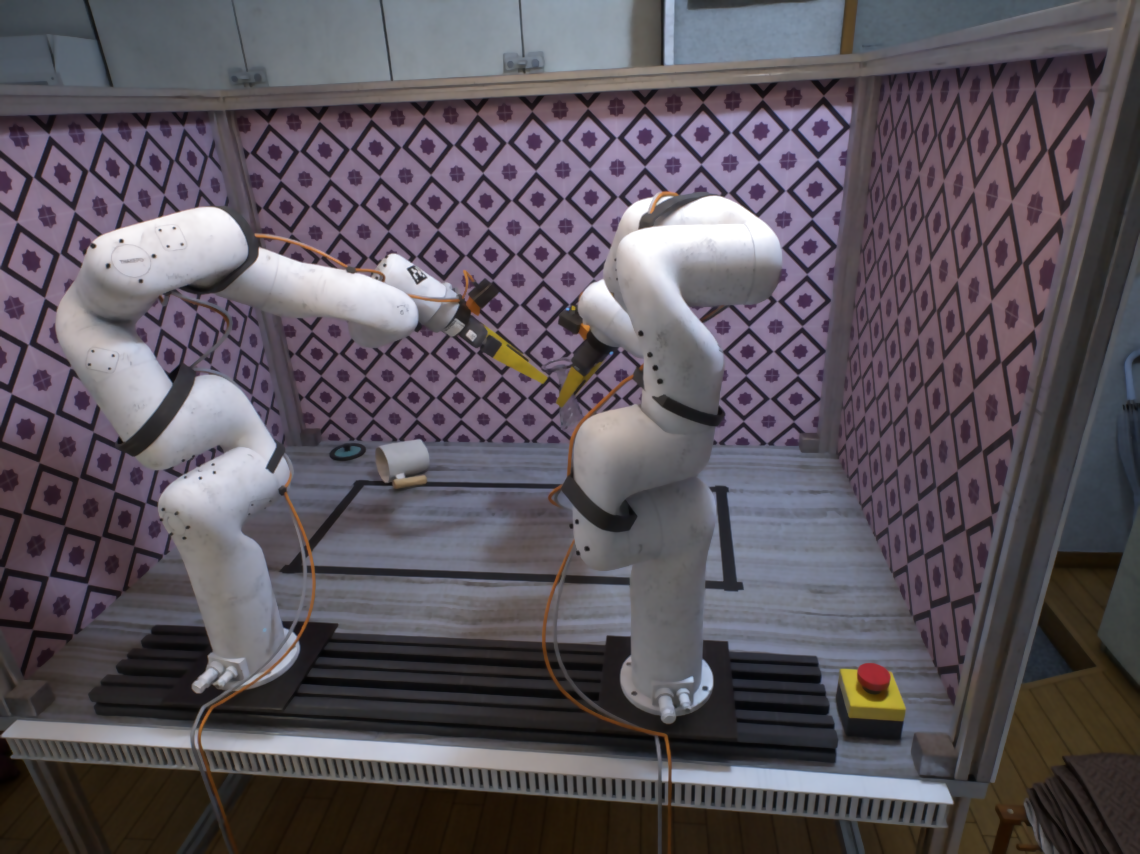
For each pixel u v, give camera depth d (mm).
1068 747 1853
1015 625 788
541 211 1584
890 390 1285
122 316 917
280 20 1732
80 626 1229
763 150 1479
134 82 1824
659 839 916
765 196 1515
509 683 1013
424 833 1712
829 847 1635
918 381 1142
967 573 949
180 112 1464
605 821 1717
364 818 1756
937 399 1060
